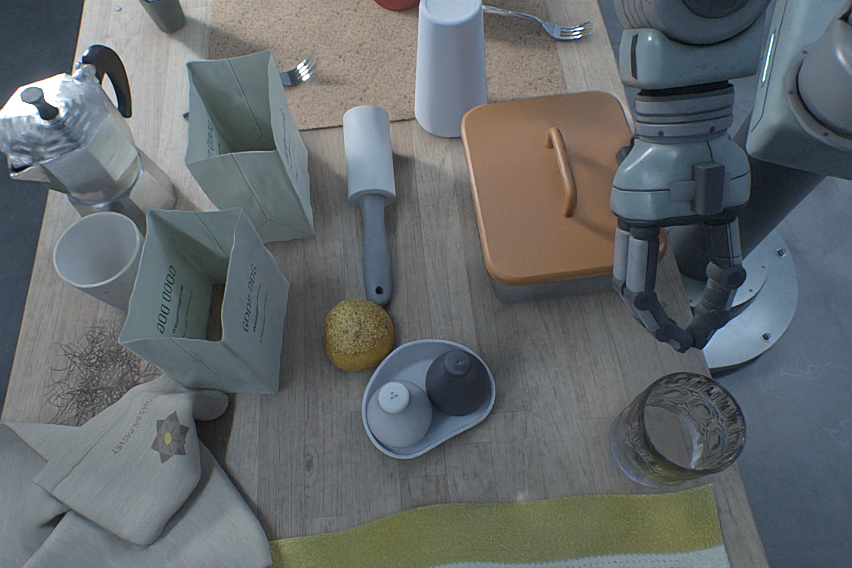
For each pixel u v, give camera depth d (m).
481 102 0.674
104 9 0.815
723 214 0.403
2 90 1.921
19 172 0.524
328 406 0.574
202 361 0.504
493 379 0.578
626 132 0.582
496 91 0.722
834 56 0.638
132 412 0.551
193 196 0.682
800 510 1.311
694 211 0.386
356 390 0.580
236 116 0.633
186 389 0.559
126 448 0.533
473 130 0.591
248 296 0.511
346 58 0.755
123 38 0.791
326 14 0.788
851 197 1.624
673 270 0.617
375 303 0.596
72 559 0.503
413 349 0.561
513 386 0.574
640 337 0.589
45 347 0.613
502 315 0.605
